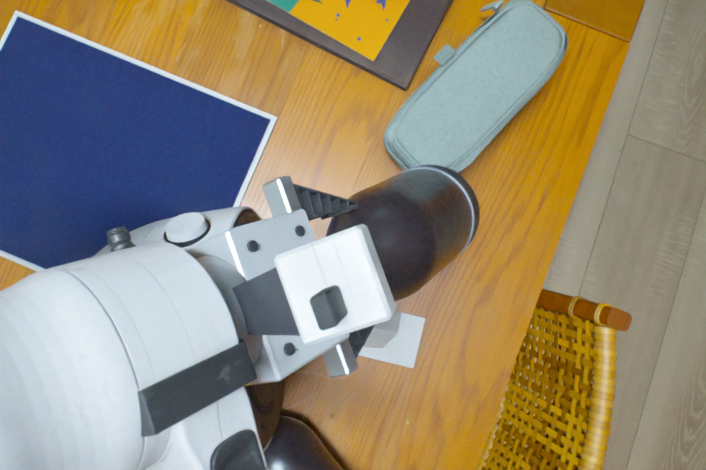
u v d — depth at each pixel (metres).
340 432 0.588
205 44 0.633
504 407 0.703
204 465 0.201
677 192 1.399
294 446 0.514
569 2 0.646
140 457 0.189
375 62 0.622
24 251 0.600
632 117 1.420
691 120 1.420
